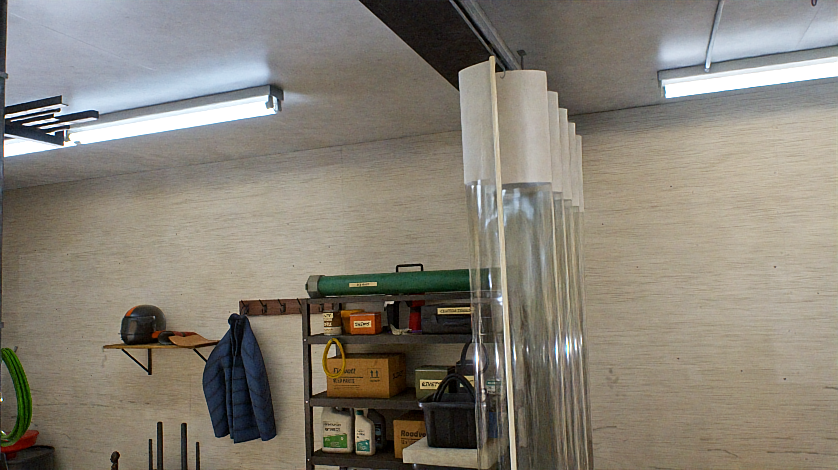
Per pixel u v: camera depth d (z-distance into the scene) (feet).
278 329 13.368
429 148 12.442
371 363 11.255
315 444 12.884
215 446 13.731
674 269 10.727
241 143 12.568
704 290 10.541
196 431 13.932
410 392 11.574
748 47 8.330
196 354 14.067
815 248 10.011
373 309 12.631
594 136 11.343
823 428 9.805
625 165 11.122
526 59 8.458
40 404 15.637
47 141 6.651
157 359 14.441
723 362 10.367
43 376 15.662
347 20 6.967
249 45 7.552
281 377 13.266
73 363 15.337
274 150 13.336
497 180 6.403
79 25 6.761
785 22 7.520
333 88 9.342
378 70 8.644
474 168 6.617
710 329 10.469
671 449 10.552
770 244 10.240
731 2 6.900
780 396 10.043
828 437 9.772
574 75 9.216
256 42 7.470
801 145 10.177
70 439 15.214
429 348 12.166
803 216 10.100
